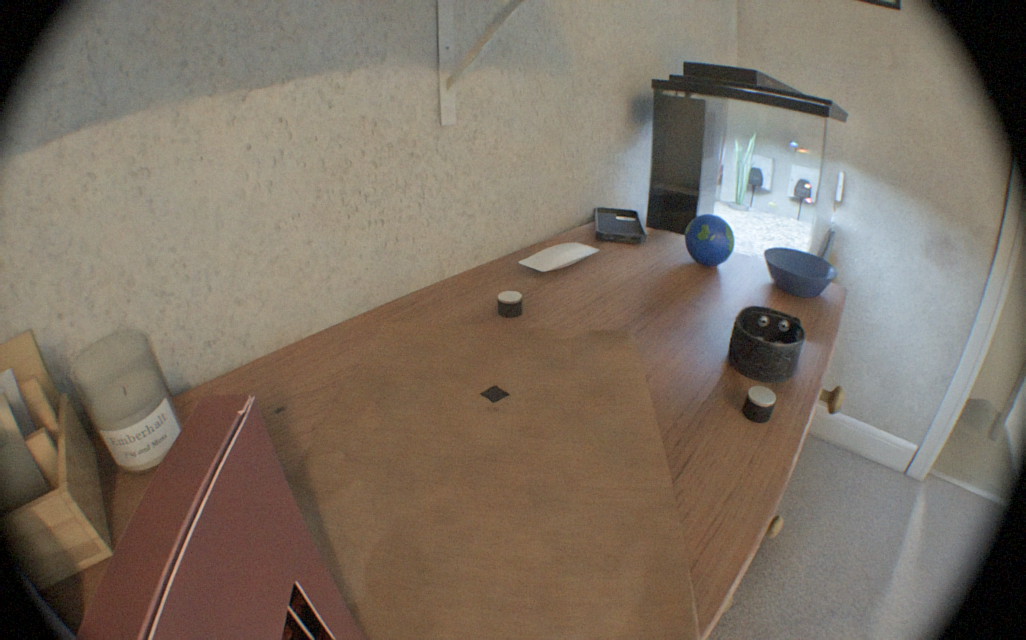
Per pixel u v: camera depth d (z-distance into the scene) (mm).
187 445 86
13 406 189
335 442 319
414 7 428
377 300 533
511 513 266
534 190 673
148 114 283
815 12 921
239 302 407
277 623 92
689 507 262
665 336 445
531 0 540
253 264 407
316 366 407
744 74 599
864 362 1201
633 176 875
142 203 306
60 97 215
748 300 513
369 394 370
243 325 417
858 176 1042
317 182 430
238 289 402
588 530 252
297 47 359
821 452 1316
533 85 600
